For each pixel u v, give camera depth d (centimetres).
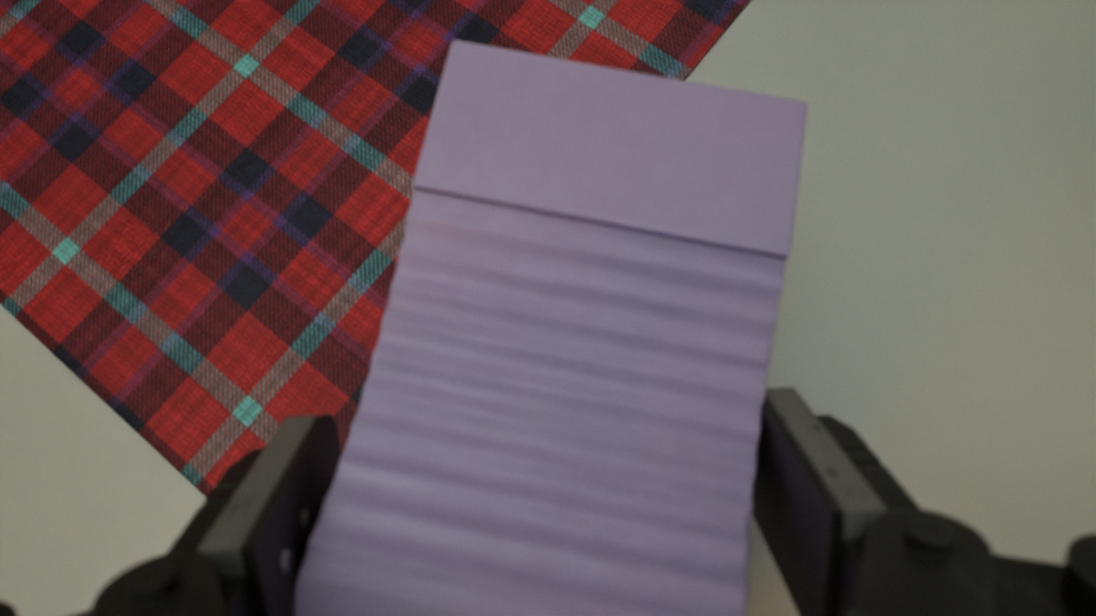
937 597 7.3
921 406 18.4
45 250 20.8
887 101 20.7
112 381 19.6
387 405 11.5
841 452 10.1
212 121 21.6
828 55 21.2
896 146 20.3
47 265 20.7
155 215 20.9
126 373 19.7
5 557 18.8
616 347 11.8
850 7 21.5
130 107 21.9
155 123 21.7
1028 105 20.4
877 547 8.1
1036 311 18.8
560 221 12.0
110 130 21.7
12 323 20.5
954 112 20.5
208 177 21.1
